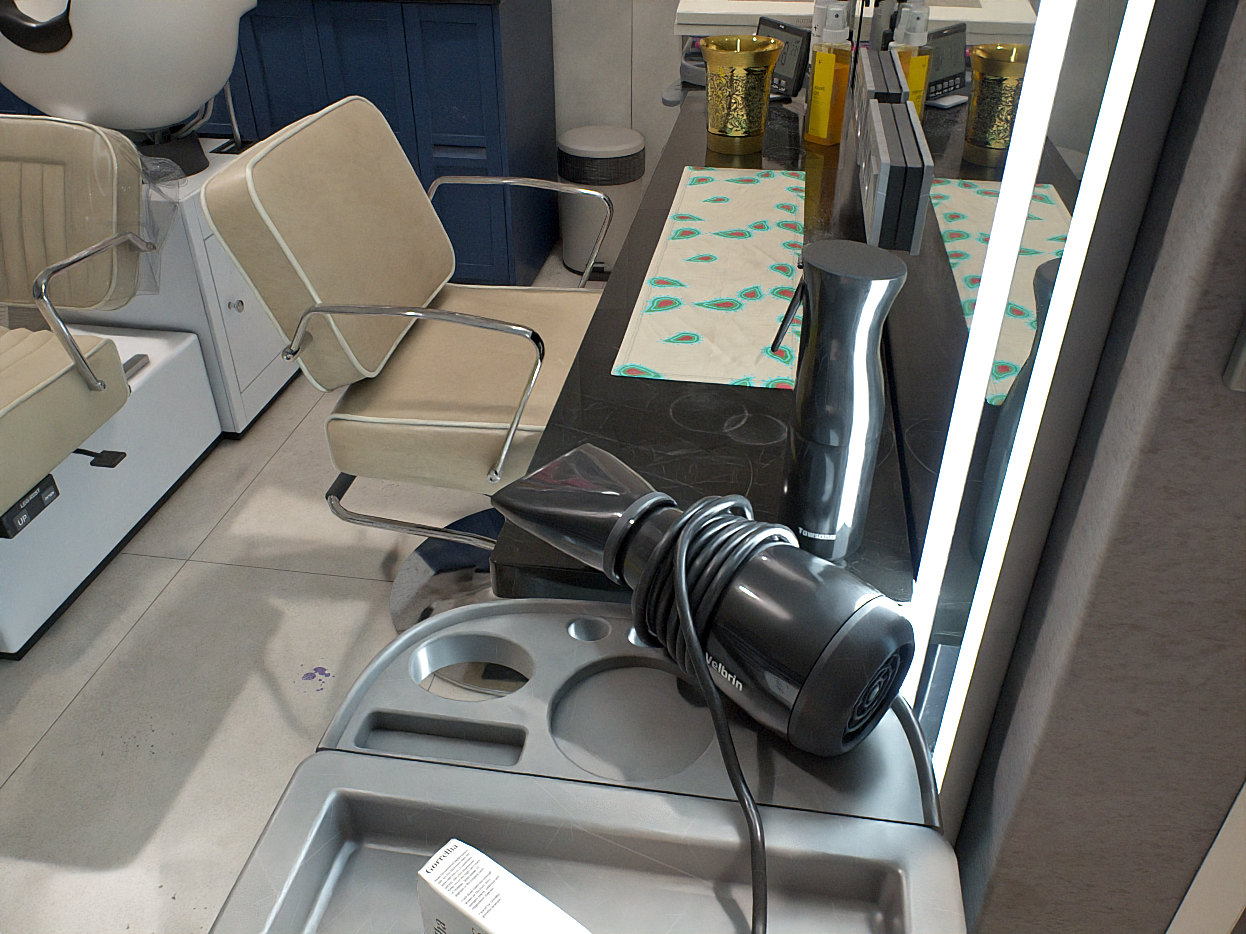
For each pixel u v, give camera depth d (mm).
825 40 1360
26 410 1623
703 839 478
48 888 1443
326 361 1482
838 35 1351
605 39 3170
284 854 469
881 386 594
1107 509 399
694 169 1332
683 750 547
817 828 482
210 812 1552
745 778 519
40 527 1813
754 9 1897
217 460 2373
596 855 491
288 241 1397
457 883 408
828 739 493
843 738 523
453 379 1595
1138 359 381
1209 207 330
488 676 1771
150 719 1708
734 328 934
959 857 593
